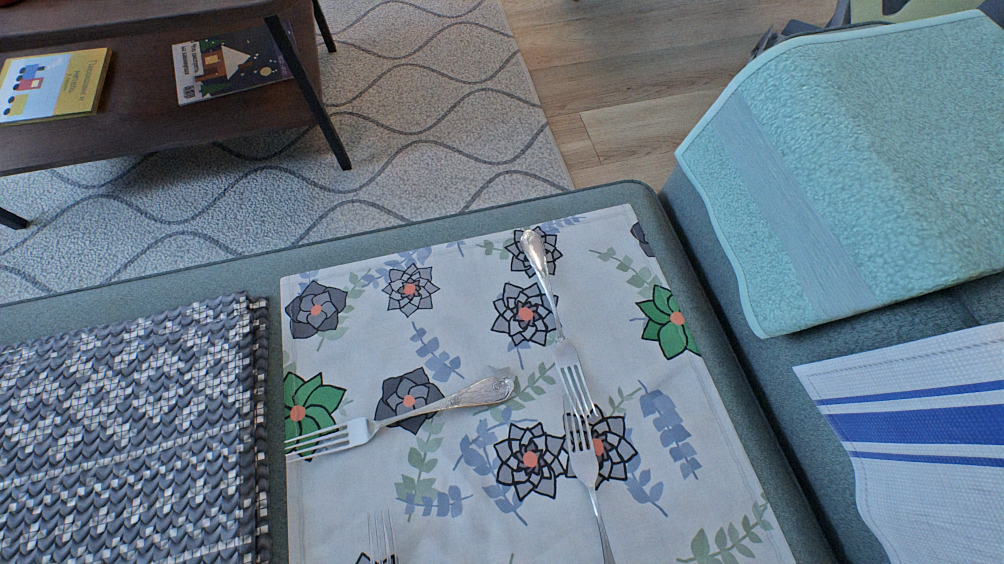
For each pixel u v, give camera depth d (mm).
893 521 272
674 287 422
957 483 237
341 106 1107
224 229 943
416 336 394
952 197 243
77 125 852
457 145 1058
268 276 418
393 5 1287
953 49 296
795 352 348
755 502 341
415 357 386
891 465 277
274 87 907
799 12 1320
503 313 406
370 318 401
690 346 395
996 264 228
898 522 269
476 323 401
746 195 333
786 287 312
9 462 328
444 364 384
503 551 323
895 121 268
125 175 1000
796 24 1051
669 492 343
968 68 290
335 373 378
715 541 329
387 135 1068
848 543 337
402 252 432
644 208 462
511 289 416
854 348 294
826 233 277
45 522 312
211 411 345
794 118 283
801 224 293
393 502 336
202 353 365
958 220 236
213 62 929
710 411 370
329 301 408
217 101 886
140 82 906
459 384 376
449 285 417
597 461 349
